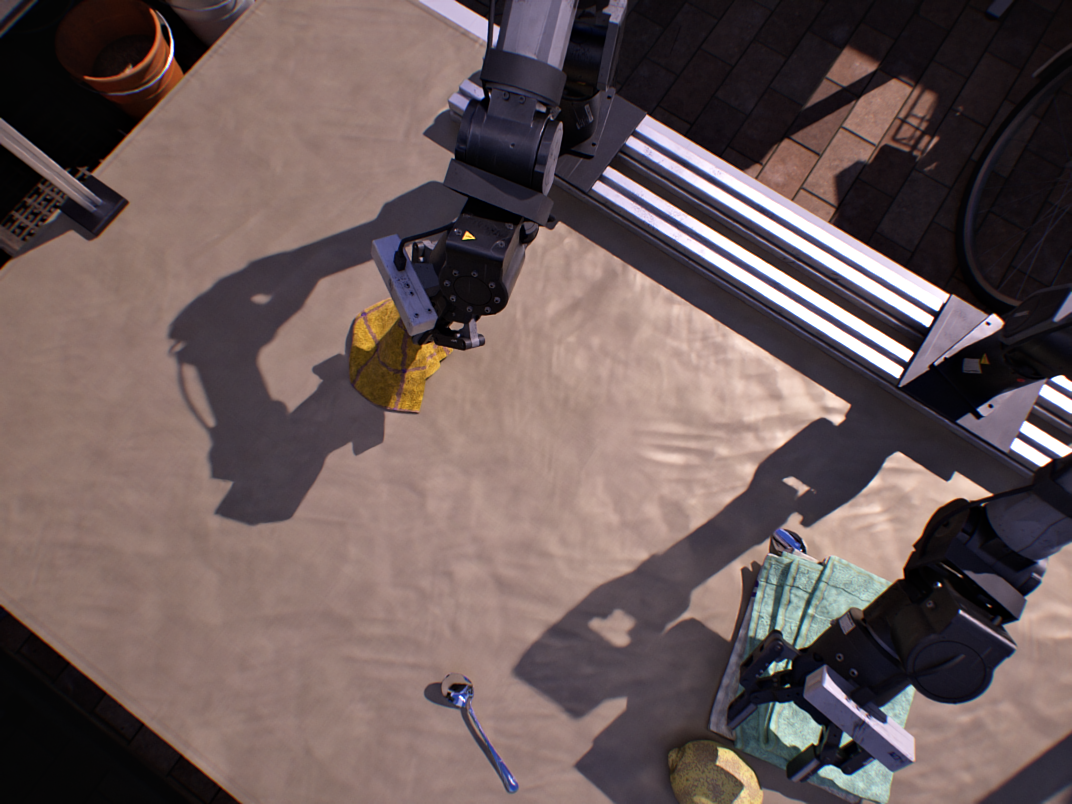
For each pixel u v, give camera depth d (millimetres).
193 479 776
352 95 894
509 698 723
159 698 721
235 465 780
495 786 703
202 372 805
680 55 1928
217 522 764
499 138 485
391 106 891
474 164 500
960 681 501
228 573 752
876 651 567
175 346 812
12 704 1357
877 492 776
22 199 1506
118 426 789
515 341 816
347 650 733
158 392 799
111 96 1453
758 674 627
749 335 819
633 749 712
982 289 1663
